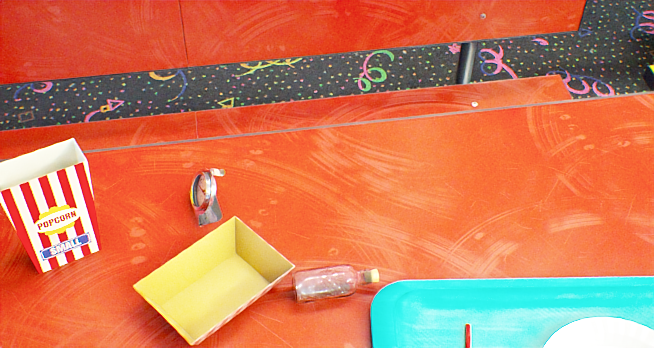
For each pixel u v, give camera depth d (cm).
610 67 247.3
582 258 105.0
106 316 97.9
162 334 96.3
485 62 247.9
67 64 148.7
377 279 99.5
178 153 116.5
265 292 99.6
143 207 109.6
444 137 119.6
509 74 244.3
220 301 99.5
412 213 109.6
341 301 99.9
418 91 170.3
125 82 238.9
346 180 113.5
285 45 153.8
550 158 117.1
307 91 237.6
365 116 164.9
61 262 102.5
